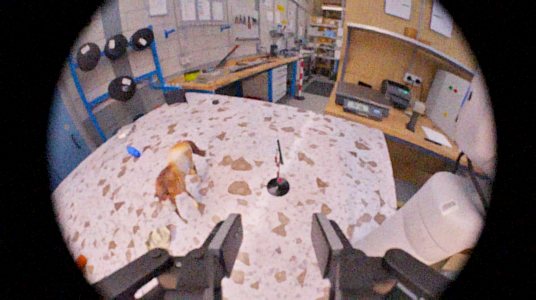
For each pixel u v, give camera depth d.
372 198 0.312
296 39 4.105
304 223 0.280
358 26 0.674
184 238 0.245
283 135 0.514
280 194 0.331
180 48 1.277
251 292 0.179
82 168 0.364
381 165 0.395
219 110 0.684
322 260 0.058
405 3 0.498
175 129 0.566
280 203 0.318
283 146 0.468
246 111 0.664
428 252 0.076
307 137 0.505
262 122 0.584
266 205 0.314
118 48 0.592
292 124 0.571
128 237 0.218
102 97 0.719
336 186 0.347
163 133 0.546
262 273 0.206
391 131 0.594
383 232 0.152
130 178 0.353
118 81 0.655
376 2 0.628
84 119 0.637
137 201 0.296
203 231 0.262
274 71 2.102
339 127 0.559
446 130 0.590
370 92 0.798
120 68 0.804
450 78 0.485
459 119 0.061
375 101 0.672
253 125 0.567
